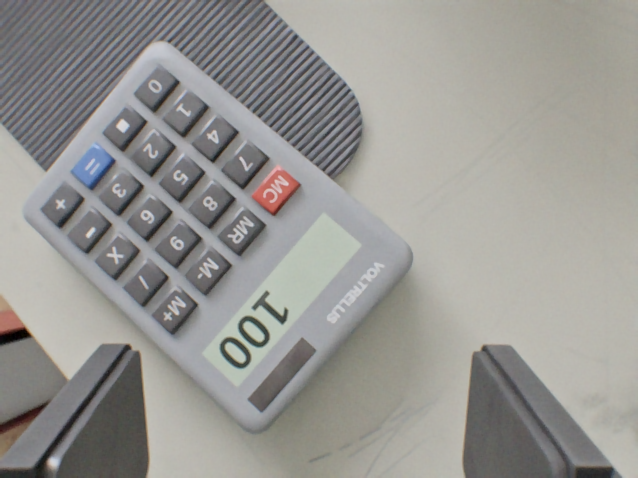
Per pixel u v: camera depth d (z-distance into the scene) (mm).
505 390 91
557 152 218
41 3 242
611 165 216
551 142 219
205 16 232
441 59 224
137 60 225
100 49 238
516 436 85
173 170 216
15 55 243
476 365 105
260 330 210
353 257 205
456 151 223
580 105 217
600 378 216
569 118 218
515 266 220
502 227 221
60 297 244
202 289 212
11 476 69
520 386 89
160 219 216
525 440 81
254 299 211
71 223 225
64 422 78
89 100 239
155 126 221
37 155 242
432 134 224
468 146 222
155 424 239
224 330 212
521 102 220
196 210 214
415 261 225
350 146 225
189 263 216
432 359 224
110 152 223
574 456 72
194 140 215
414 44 225
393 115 226
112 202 220
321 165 226
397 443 226
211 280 212
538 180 219
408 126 225
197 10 233
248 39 230
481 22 222
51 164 241
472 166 222
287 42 228
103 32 238
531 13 219
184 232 214
